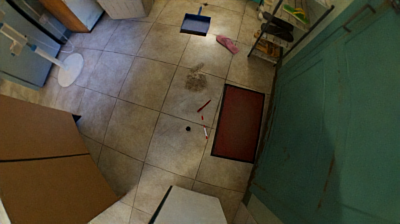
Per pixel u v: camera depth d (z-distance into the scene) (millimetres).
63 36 1057
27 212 229
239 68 1093
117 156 1001
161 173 991
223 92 1063
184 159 1006
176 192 838
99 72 1084
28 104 490
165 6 1176
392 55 144
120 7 993
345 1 303
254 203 786
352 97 326
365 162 229
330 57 458
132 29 1139
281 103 881
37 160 420
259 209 702
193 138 1024
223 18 1158
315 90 550
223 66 1093
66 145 684
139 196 966
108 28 1146
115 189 968
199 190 979
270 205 617
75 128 862
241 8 1182
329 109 438
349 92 340
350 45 331
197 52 1107
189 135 1027
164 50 1108
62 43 1123
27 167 343
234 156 1002
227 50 1112
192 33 1128
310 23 623
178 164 1001
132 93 1061
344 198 258
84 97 1055
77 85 1070
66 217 397
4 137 264
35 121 508
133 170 990
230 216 954
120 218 937
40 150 467
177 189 893
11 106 352
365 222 151
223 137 1018
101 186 767
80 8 823
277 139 809
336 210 267
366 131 250
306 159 504
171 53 1104
